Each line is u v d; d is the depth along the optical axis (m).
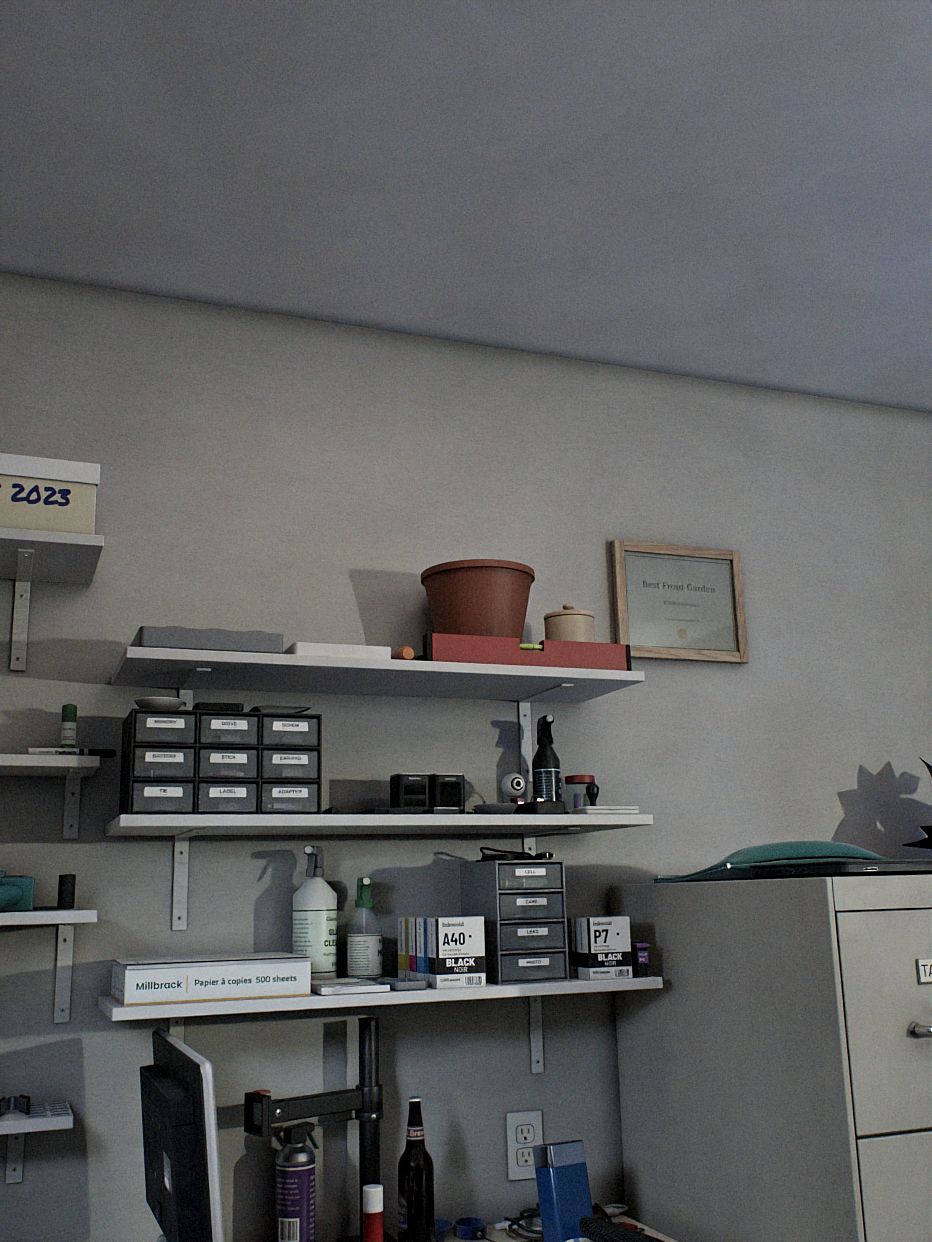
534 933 2.035
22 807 1.996
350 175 1.916
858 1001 1.701
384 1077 2.116
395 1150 2.096
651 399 2.650
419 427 2.424
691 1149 2.009
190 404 2.257
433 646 2.060
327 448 2.340
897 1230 1.644
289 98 1.728
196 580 2.188
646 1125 2.149
